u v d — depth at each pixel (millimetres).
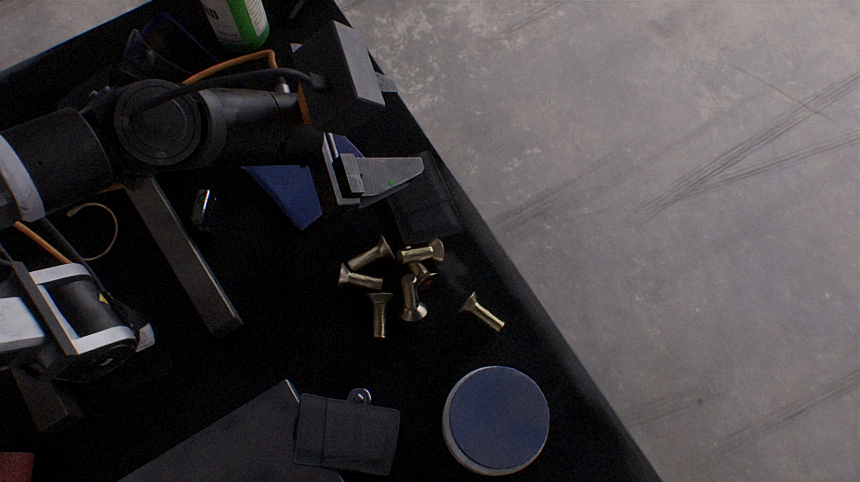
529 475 770
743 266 1791
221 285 825
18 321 606
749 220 1829
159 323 806
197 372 795
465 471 770
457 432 695
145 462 766
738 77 1953
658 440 1660
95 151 478
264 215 852
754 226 1824
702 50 1976
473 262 840
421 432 781
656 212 1830
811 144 1897
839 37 1997
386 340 810
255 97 552
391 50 1954
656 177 1859
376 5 1996
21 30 1946
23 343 597
